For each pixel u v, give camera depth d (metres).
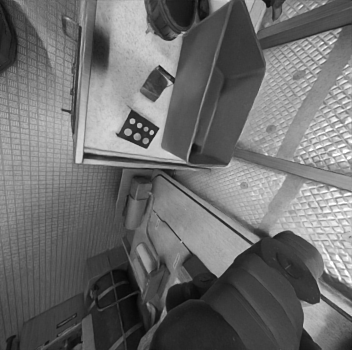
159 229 0.952
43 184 0.880
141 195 0.891
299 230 0.437
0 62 0.513
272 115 0.506
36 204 0.898
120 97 0.289
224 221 0.527
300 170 0.403
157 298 0.938
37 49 0.653
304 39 0.448
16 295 1.046
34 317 1.223
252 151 0.559
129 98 0.302
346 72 0.375
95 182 1.104
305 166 0.395
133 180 0.900
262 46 0.531
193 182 0.802
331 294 0.340
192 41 0.297
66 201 1.015
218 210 0.597
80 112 0.232
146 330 1.155
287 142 0.470
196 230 0.690
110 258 1.435
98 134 0.289
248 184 0.565
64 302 1.376
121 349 0.890
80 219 1.146
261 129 0.534
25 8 0.589
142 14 0.257
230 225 0.552
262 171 0.525
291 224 0.452
